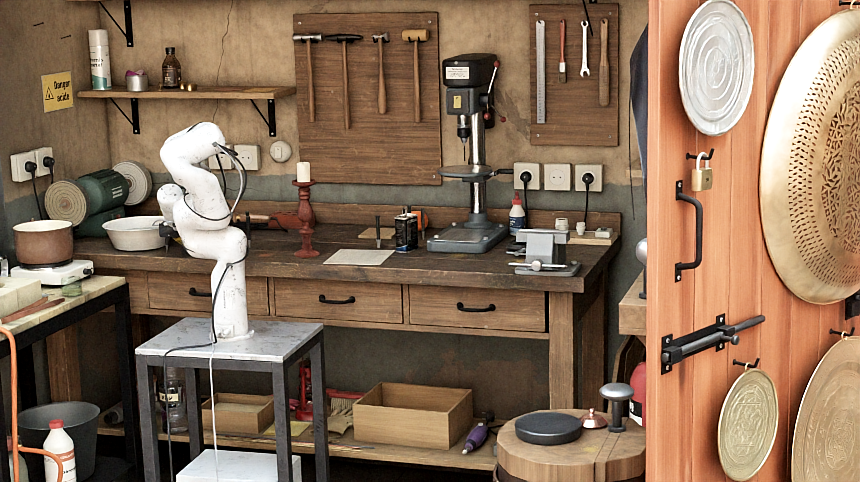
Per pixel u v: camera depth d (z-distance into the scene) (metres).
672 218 2.181
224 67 4.599
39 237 4.008
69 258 4.085
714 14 2.151
